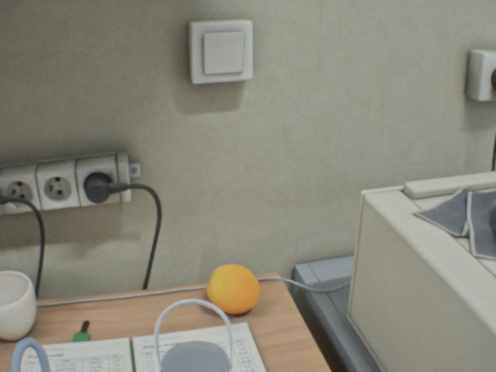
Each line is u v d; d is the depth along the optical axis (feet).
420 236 1.699
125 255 2.486
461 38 2.471
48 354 1.861
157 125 2.268
